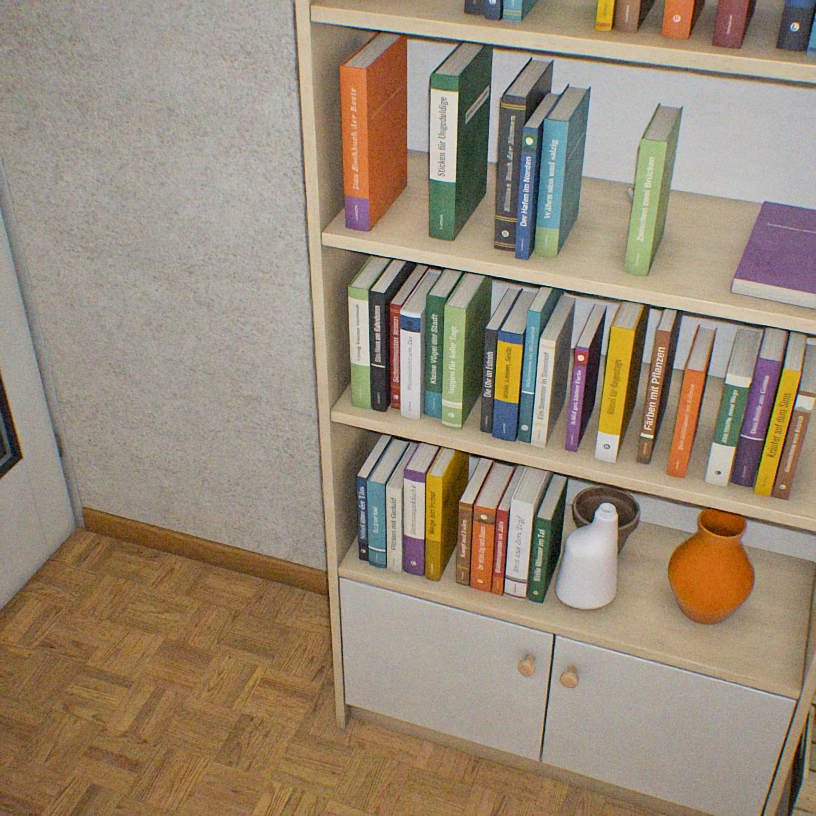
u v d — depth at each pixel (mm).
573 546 1835
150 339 2278
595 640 1858
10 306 2278
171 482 2506
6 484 2398
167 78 1915
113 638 2427
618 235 1578
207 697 2303
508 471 1900
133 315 2256
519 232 1503
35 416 2437
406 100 1618
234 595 2526
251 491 2432
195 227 2075
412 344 1675
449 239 1565
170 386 2334
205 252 2101
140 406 2400
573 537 1845
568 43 1314
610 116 1661
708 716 1865
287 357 2178
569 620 1880
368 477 1885
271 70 1838
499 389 1663
